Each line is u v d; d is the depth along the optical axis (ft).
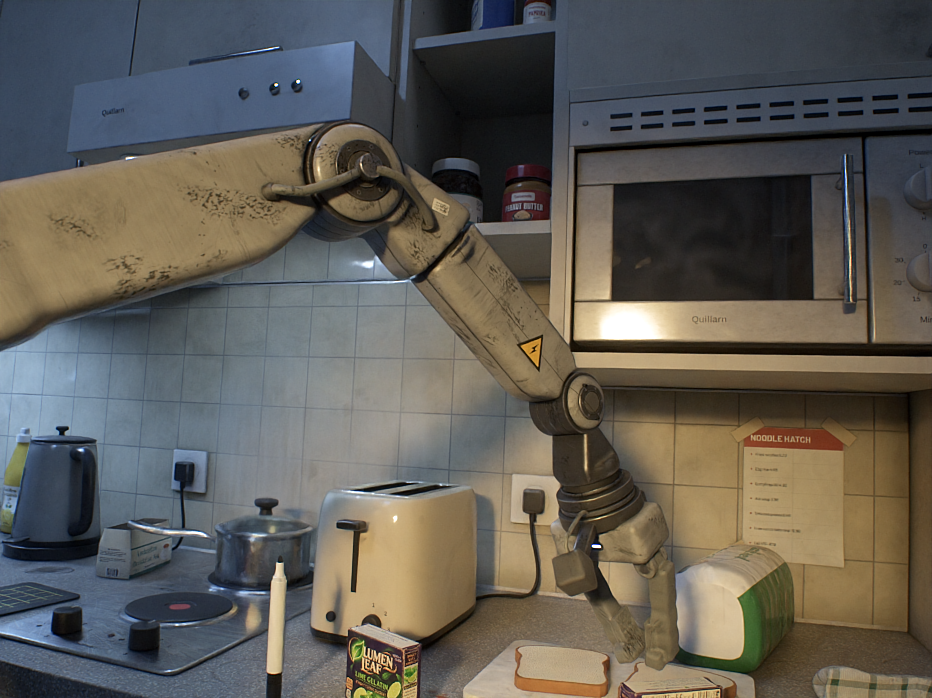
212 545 4.412
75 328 4.960
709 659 2.615
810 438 3.416
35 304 1.053
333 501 2.865
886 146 2.365
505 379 1.662
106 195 1.123
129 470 4.676
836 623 3.288
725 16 2.791
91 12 3.906
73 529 3.941
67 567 3.775
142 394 4.707
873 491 3.307
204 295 4.632
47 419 4.955
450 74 3.576
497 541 3.851
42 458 4.006
